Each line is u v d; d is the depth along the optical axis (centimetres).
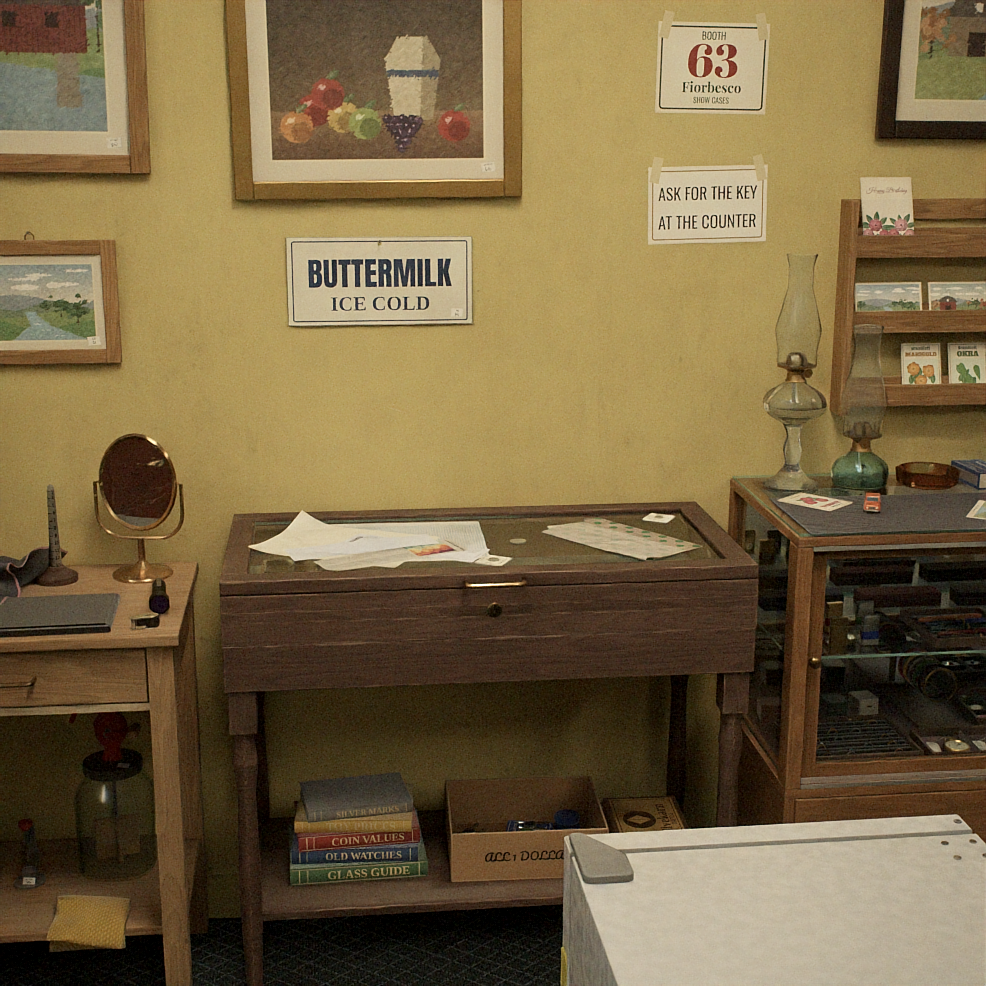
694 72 291.7
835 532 268.0
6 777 310.5
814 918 157.0
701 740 326.4
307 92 283.7
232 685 259.8
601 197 295.6
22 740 309.0
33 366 291.0
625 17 287.8
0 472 295.3
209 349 294.1
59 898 281.3
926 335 310.0
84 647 258.3
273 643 258.8
